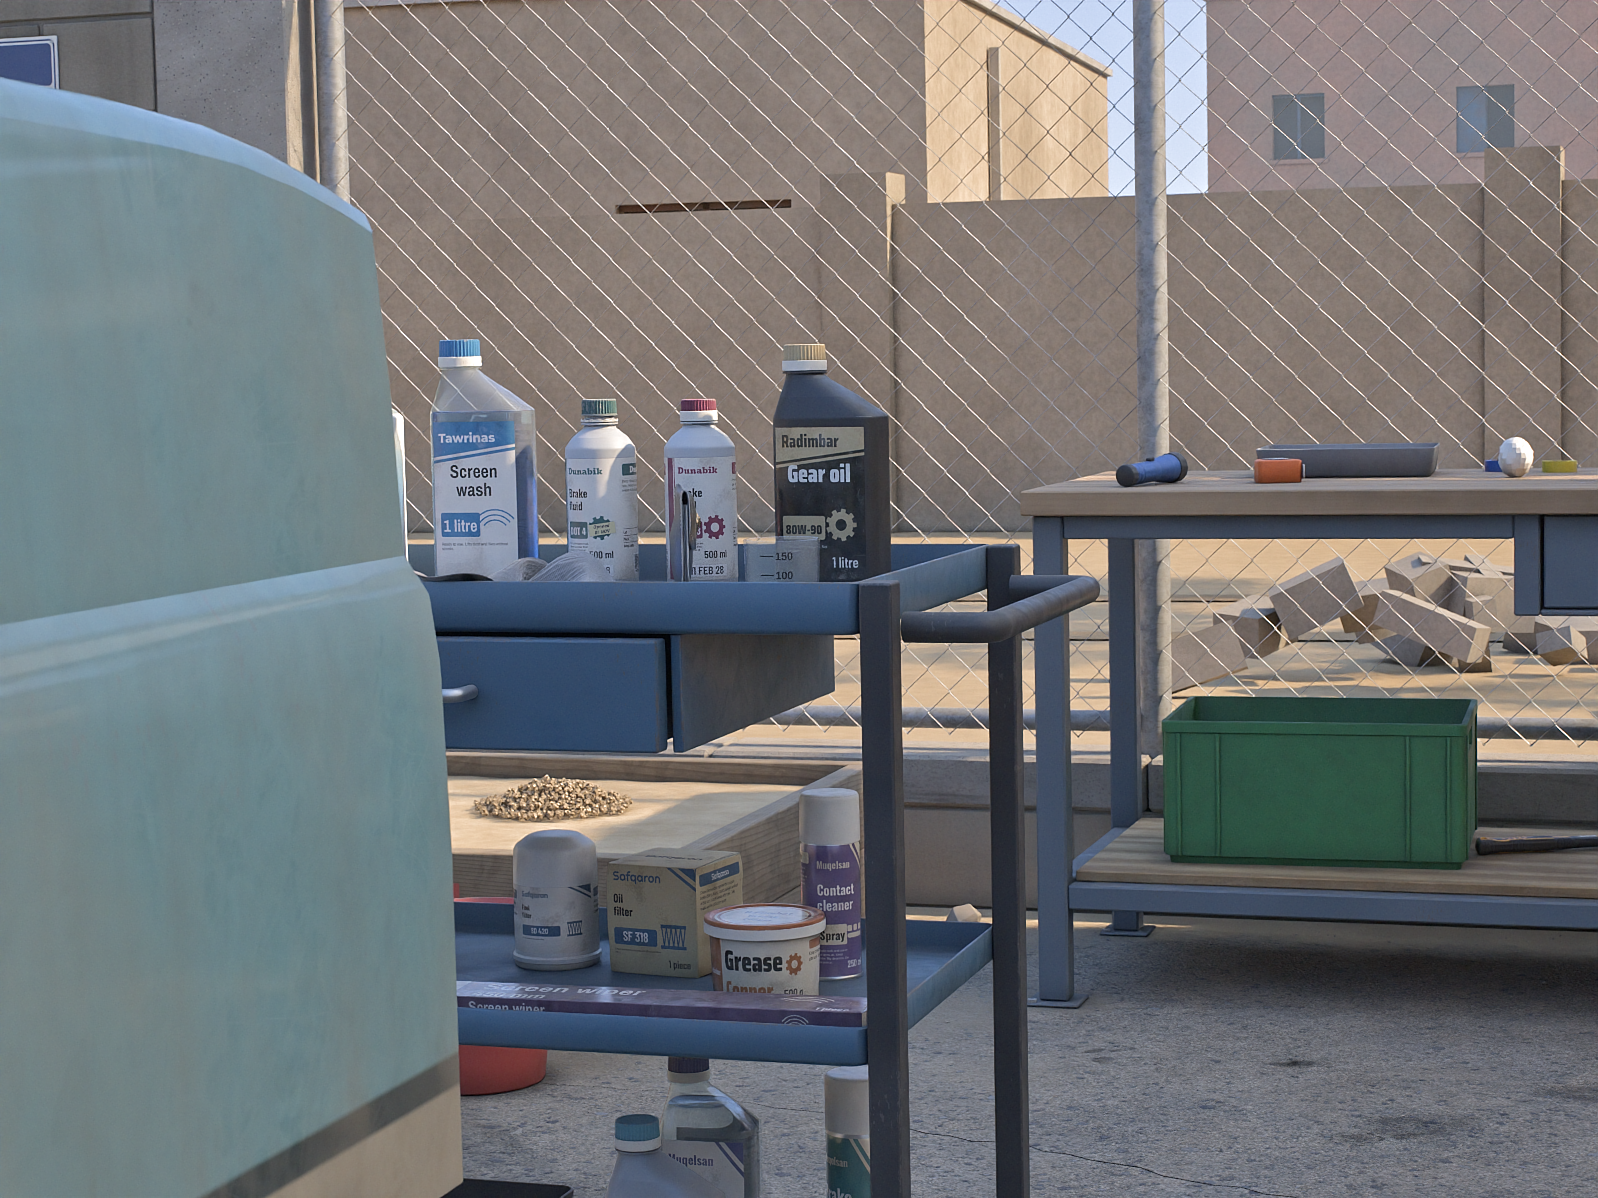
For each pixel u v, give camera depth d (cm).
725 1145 283.5
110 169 88.9
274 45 602.3
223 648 91.7
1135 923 545.9
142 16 611.6
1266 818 491.0
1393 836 485.6
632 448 285.8
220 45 606.0
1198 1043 461.0
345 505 102.1
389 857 101.9
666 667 251.3
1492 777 540.7
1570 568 458.9
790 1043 247.4
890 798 242.8
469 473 287.4
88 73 615.8
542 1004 259.3
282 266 98.9
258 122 604.9
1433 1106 420.4
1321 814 488.5
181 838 88.5
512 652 250.6
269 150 604.7
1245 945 534.4
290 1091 95.0
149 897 86.6
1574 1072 437.8
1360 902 473.3
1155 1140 405.8
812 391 277.0
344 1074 98.6
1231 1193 379.9
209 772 90.2
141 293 90.0
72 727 83.1
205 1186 89.7
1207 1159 395.8
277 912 94.1
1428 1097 425.4
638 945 282.5
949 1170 393.3
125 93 613.6
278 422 97.7
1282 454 505.3
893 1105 245.1
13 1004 79.7
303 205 100.7
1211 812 493.4
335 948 98.0
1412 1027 468.5
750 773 569.4
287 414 98.4
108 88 614.7
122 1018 85.1
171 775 88.0
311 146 612.8
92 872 83.7
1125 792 544.3
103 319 87.8
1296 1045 458.3
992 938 286.2
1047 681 485.2
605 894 466.3
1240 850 492.7
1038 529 483.5
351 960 99.1
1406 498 462.7
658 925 281.4
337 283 102.7
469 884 473.3
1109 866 494.4
